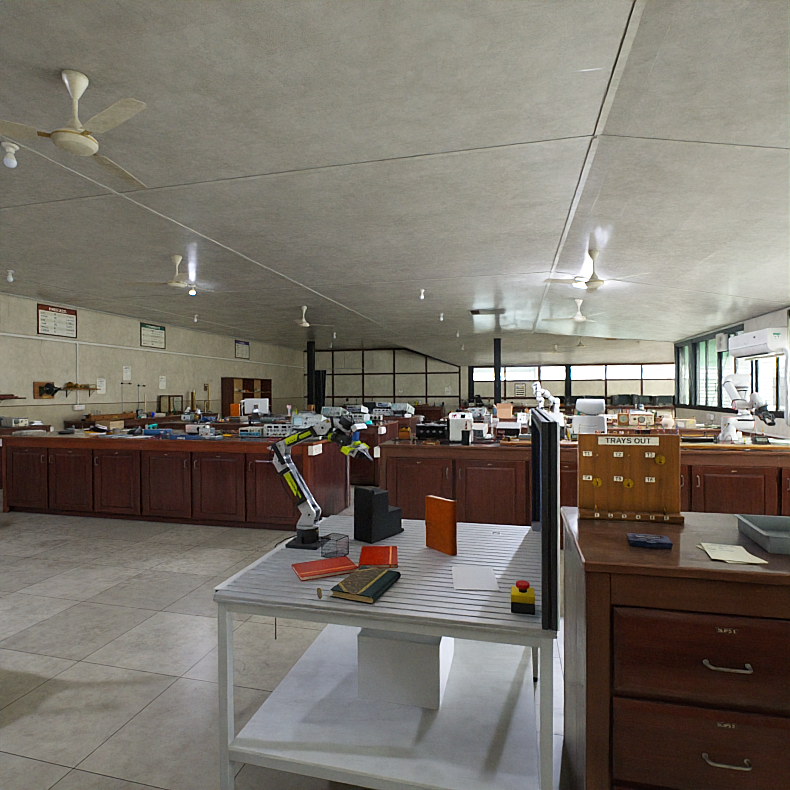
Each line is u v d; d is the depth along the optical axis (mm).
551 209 4385
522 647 2190
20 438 5576
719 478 3898
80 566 3886
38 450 5522
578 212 4432
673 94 2573
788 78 2295
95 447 5338
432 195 4062
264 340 15327
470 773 1464
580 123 2969
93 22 2124
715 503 3906
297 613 1521
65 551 4256
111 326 9884
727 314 7205
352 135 3100
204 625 2895
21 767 1784
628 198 3941
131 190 3912
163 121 2918
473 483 4360
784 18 1970
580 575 1451
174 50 2309
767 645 1217
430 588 1622
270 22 2139
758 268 4984
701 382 10369
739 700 1234
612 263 5783
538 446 2310
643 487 1745
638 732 1288
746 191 3453
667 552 1376
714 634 1245
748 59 2228
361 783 1474
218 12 2078
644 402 15969
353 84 2581
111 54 2330
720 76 2372
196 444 5038
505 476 4294
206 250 5590
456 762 1509
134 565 3909
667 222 4270
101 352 9639
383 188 3916
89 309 9330
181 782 1719
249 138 3126
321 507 5068
